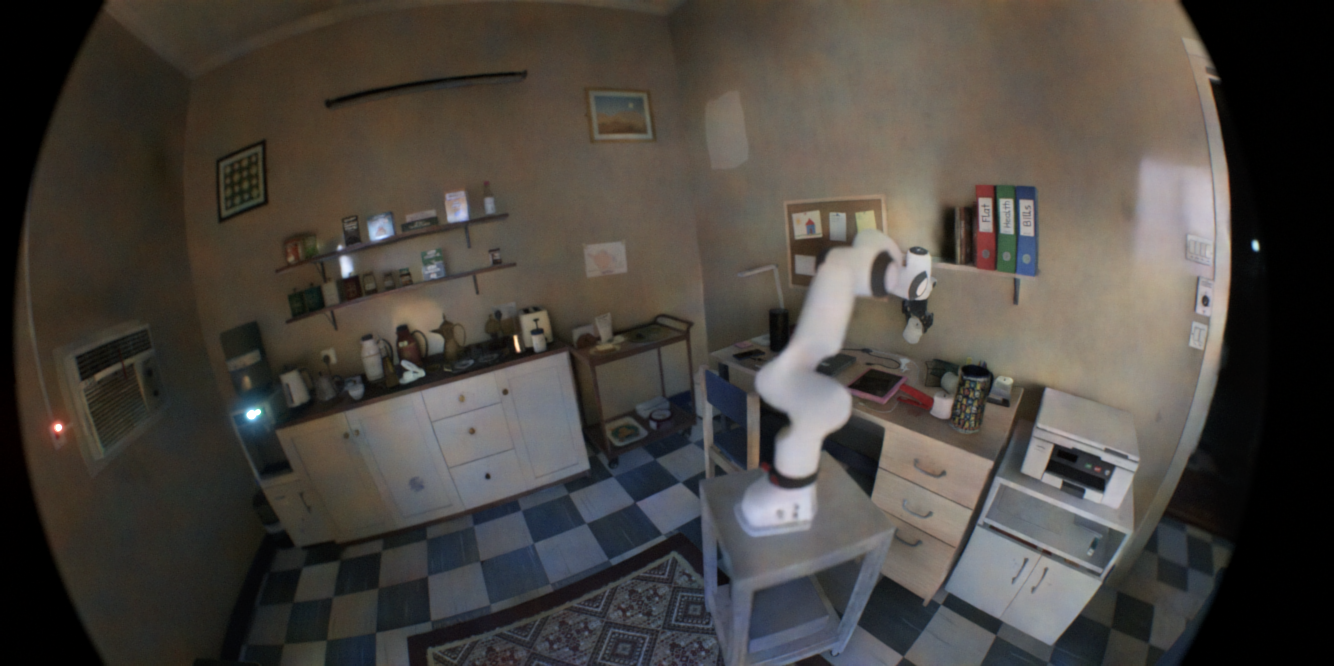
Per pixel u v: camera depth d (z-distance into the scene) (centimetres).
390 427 160.1
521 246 219.7
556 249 230.6
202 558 70.7
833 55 136.8
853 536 72.6
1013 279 96.9
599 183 235.2
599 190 236.2
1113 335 58.9
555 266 232.4
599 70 217.4
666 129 249.8
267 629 82.6
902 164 128.8
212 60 79.7
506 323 224.1
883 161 136.7
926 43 95.2
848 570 125.3
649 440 232.7
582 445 214.0
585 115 220.4
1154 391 40.7
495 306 216.5
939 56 93.2
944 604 90.7
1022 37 57.6
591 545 166.6
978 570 80.7
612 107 227.0
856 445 187.0
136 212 55.3
